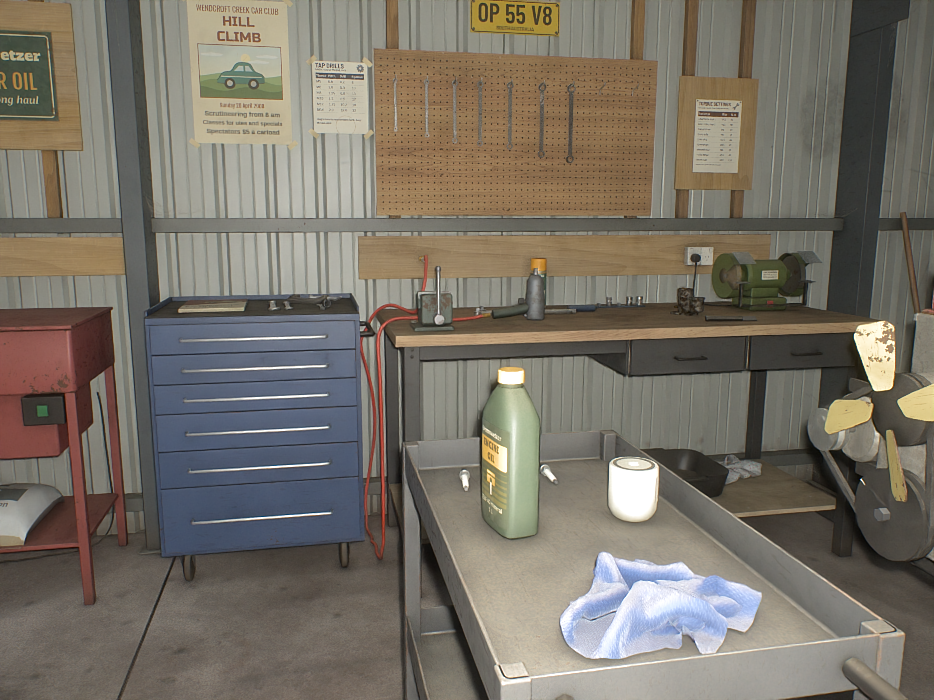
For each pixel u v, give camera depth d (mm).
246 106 2845
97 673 2097
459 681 1313
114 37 2543
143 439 2785
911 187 3463
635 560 988
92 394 2913
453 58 2875
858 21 3210
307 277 2999
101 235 2824
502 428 1071
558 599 925
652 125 3074
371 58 2910
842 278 3365
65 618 2385
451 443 1406
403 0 2893
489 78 2914
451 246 3008
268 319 2448
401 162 2902
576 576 984
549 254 3093
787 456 3496
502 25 2979
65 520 2618
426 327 2404
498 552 1055
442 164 2934
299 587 2585
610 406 3353
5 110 2628
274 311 2514
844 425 1225
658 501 1245
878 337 1159
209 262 2916
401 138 2887
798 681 737
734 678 722
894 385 1142
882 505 1185
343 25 2865
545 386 3304
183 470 2457
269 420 2485
